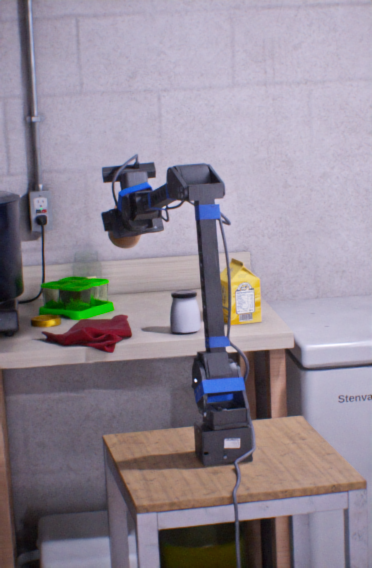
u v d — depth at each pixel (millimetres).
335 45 3974
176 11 3905
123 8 3886
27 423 4051
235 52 3944
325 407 3479
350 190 4049
